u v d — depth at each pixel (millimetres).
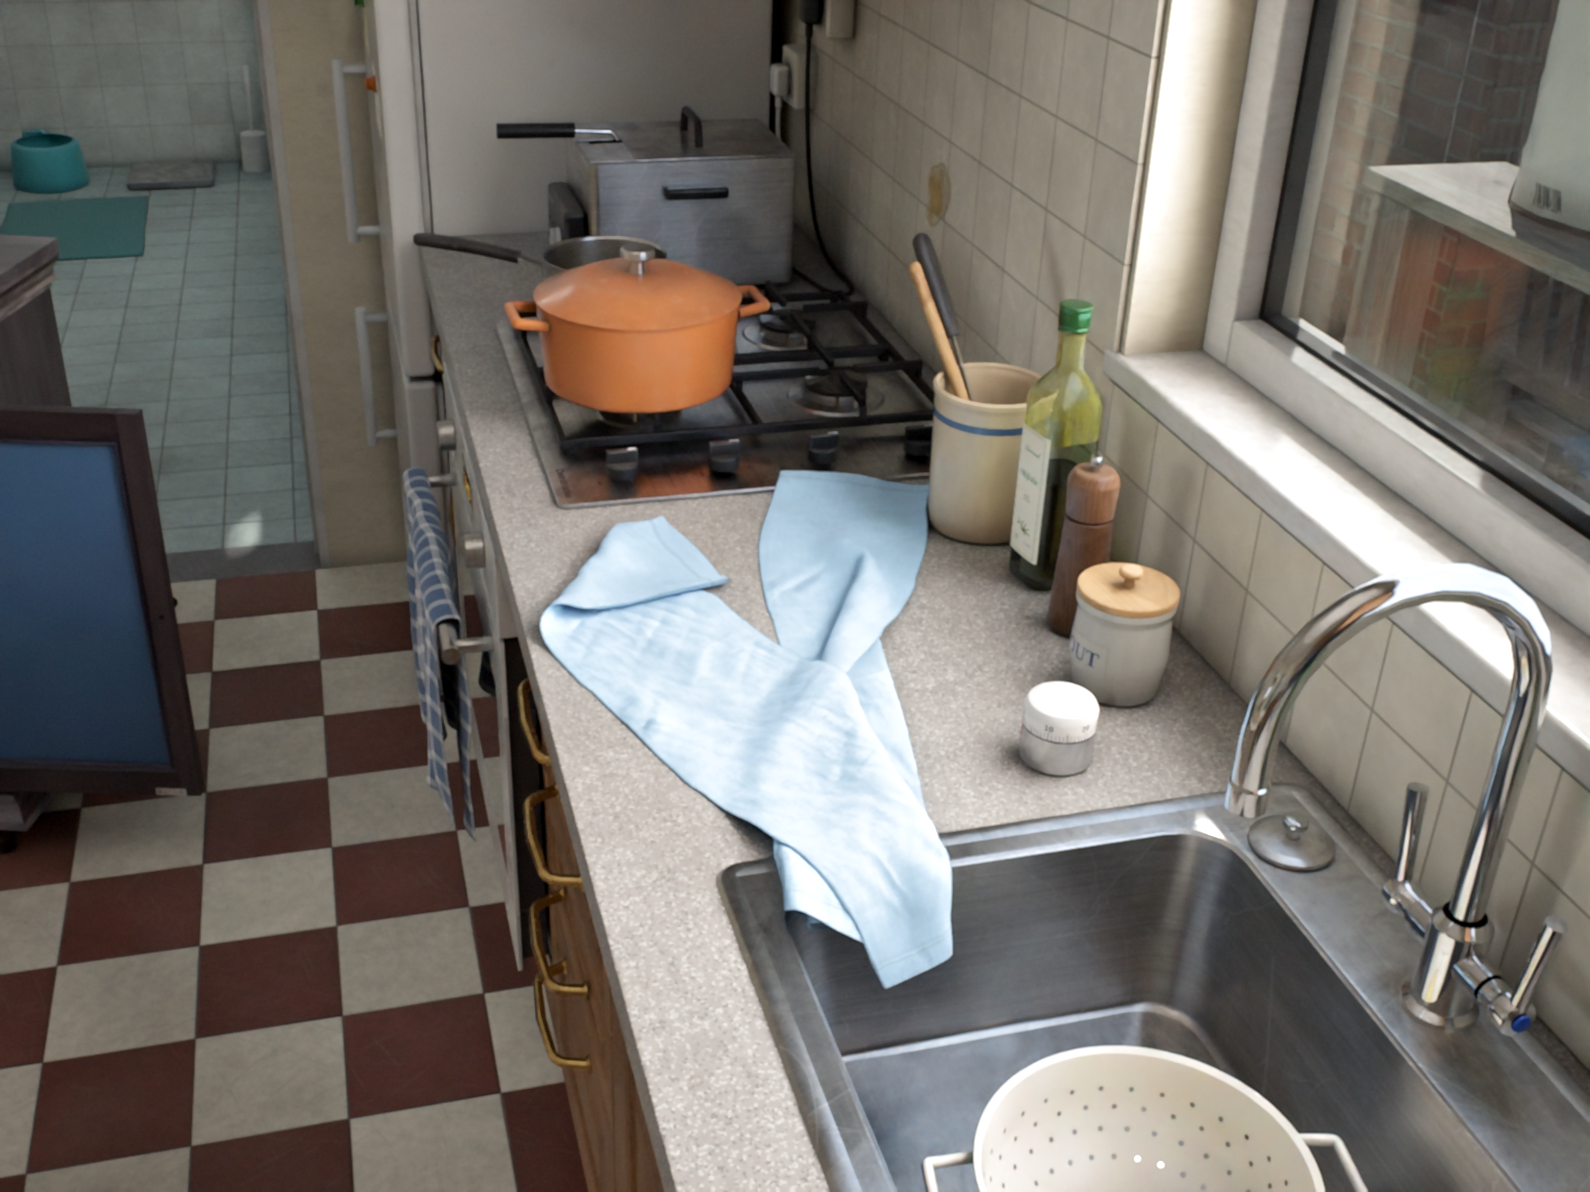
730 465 1872
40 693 2471
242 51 6201
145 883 2632
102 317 4851
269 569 3550
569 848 1757
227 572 3532
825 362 2108
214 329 4796
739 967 1176
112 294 5027
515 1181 2144
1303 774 1411
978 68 1952
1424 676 1245
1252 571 1470
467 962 2500
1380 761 1311
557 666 1520
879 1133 1268
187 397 4352
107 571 2372
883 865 1261
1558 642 1199
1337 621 955
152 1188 2109
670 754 1399
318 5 3031
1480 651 1184
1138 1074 1199
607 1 2559
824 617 1612
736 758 1395
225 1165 2146
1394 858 1306
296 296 3272
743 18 2628
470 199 2646
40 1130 2184
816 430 2001
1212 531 1532
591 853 1283
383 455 3478
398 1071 2302
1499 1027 1079
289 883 2646
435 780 2163
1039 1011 1375
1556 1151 1048
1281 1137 1139
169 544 3633
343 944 2525
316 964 2484
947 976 1332
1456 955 1115
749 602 1638
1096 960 1369
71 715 2490
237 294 5065
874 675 1502
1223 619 1528
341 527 3529
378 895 2629
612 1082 1602
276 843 2733
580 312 1876
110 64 6098
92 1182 2113
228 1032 2355
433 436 2819
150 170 6133
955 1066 1333
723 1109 1059
